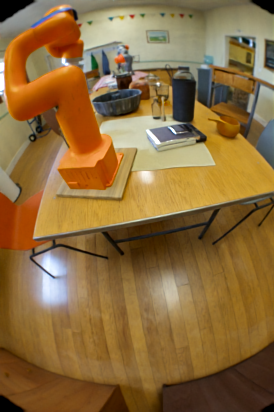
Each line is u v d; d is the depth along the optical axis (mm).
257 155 392
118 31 1680
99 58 2357
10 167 1872
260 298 675
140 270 922
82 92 198
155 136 419
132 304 801
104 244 1046
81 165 287
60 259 1002
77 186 338
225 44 1467
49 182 410
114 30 1630
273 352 290
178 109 475
